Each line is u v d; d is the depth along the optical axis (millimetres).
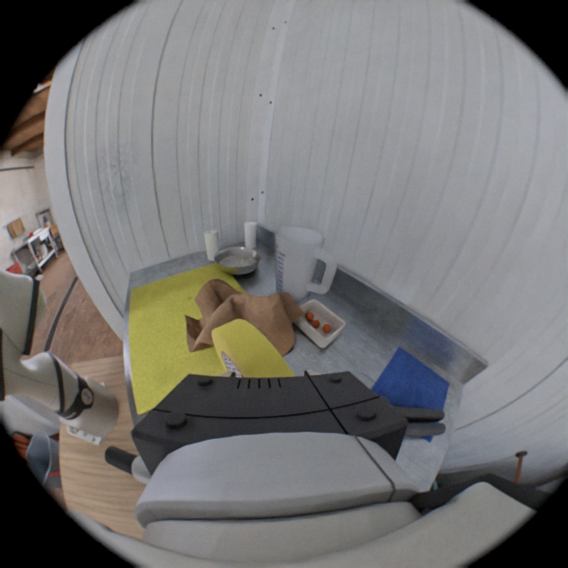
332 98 275
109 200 281
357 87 222
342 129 302
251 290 437
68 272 1384
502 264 172
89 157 168
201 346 234
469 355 230
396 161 258
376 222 342
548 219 83
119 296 425
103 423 154
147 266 471
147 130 252
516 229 137
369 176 313
